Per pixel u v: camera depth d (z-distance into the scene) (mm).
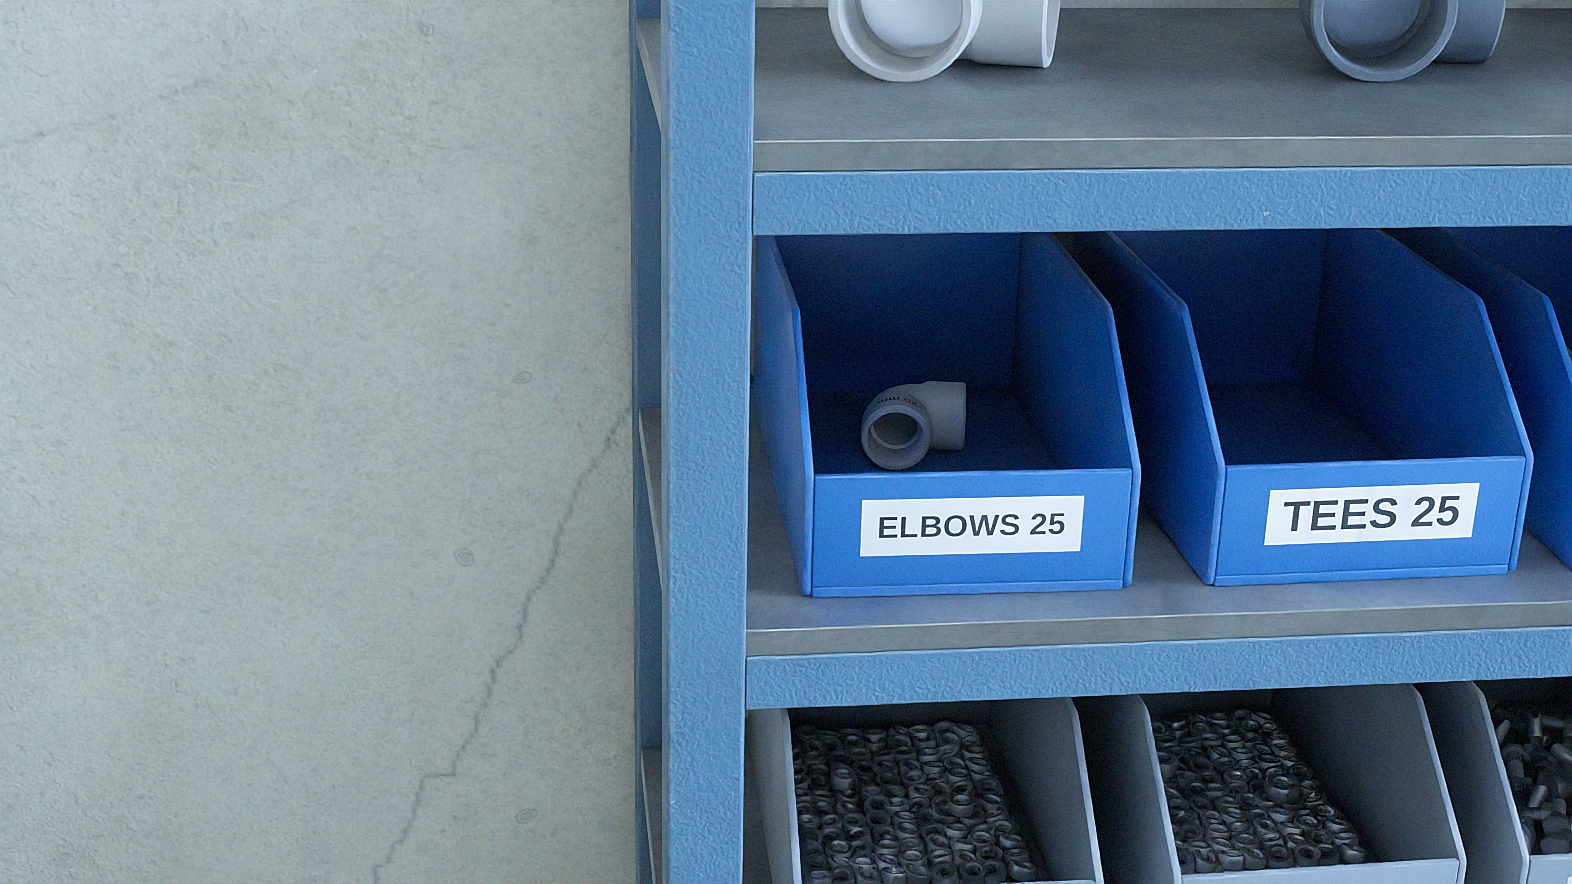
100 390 1048
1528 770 1111
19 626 1090
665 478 794
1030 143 759
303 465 1076
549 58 1013
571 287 1057
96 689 1108
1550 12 1048
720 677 823
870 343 1055
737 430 785
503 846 1175
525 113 1022
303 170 1019
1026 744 1052
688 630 814
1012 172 761
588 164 1035
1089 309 907
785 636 822
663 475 807
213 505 1078
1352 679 860
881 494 833
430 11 998
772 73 860
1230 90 847
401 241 1038
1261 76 876
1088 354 910
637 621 1095
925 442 960
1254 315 1075
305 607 1105
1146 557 892
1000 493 838
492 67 1011
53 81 989
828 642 825
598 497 1102
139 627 1098
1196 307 1069
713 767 838
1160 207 773
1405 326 976
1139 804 966
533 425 1083
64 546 1076
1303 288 1073
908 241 1037
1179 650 845
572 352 1070
